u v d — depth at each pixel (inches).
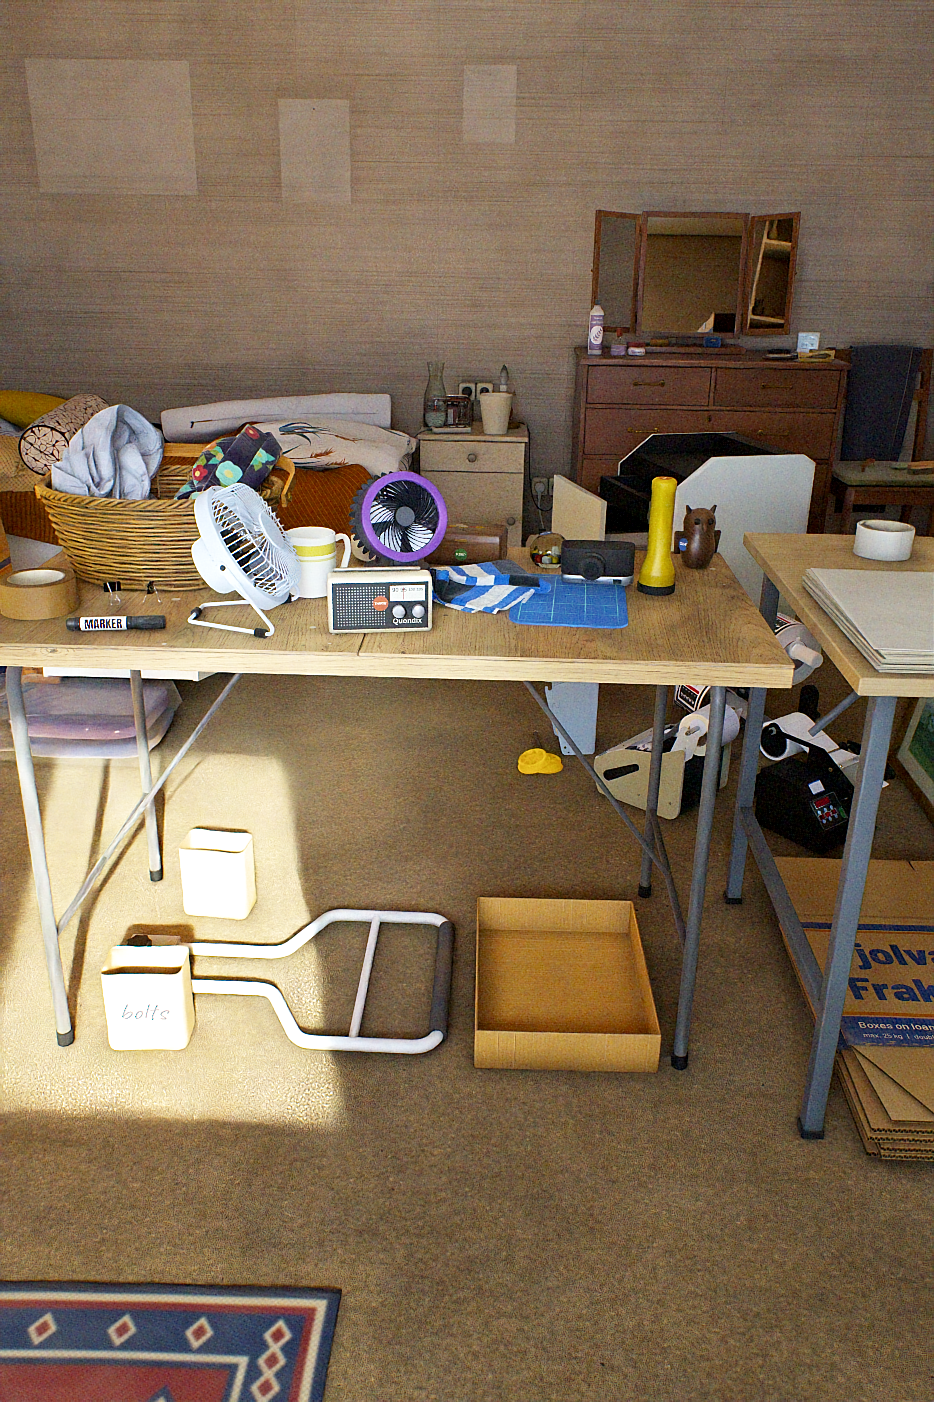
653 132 165.84
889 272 171.90
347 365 180.03
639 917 88.72
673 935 86.49
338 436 153.21
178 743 117.62
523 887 92.55
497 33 161.76
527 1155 65.45
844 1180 64.09
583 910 85.81
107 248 174.68
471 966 82.38
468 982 80.60
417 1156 65.24
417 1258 58.72
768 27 160.26
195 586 71.31
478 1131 67.15
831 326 175.15
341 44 163.00
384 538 66.09
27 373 182.34
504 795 107.82
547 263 173.19
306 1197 62.33
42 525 151.34
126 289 176.87
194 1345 53.64
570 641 63.53
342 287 175.59
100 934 85.37
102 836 99.23
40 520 151.10
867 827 59.11
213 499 64.61
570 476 184.00
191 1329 54.43
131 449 74.30
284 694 130.67
